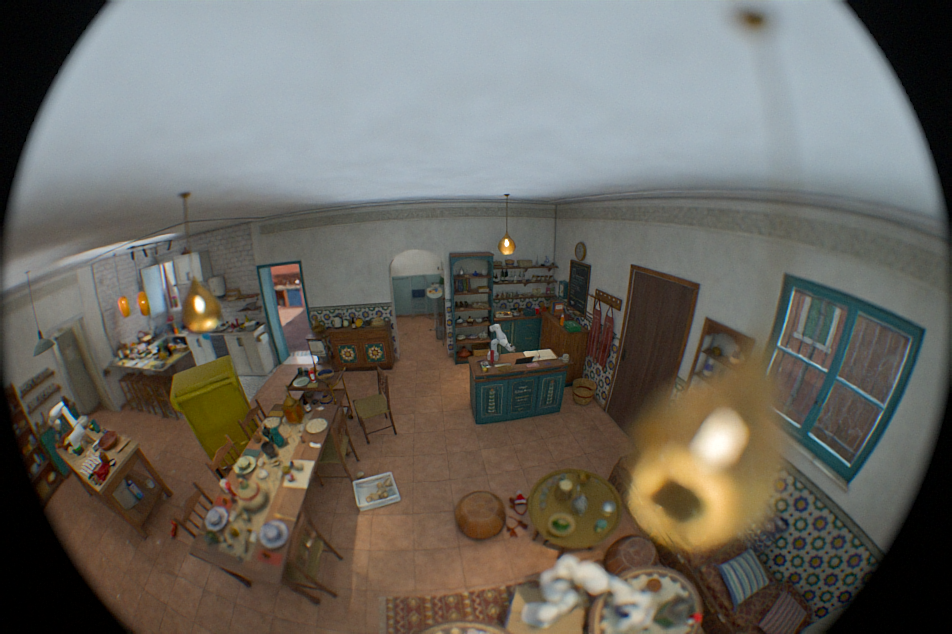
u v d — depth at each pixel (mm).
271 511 1280
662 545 1385
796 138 349
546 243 4919
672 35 245
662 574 954
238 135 584
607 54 370
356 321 4496
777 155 524
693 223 1929
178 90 226
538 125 876
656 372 2546
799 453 826
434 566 1593
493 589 1391
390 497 2190
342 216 4160
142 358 2483
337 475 2458
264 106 474
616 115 684
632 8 214
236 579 941
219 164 769
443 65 468
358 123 771
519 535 1892
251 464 1633
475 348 5275
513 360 3620
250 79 332
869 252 413
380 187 2402
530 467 2697
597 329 3642
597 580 745
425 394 4091
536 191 3060
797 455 837
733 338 1588
